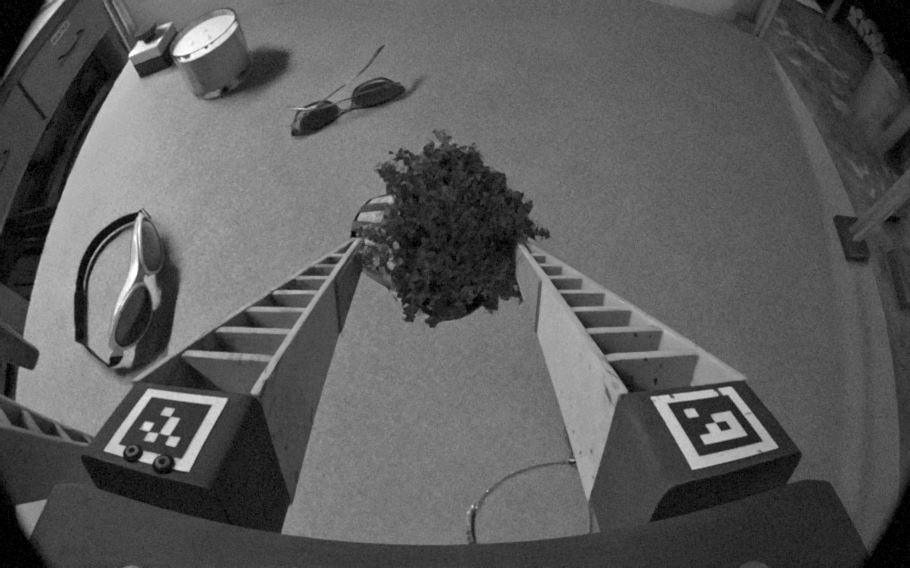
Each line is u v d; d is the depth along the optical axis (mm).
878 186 1396
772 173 453
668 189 440
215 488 50
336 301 131
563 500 330
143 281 376
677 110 487
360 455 347
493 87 495
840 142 1486
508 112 479
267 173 455
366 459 346
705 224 424
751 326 380
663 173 448
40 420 65
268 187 448
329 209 435
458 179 164
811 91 1617
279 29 564
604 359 83
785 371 360
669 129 473
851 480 304
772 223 425
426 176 154
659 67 518
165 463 51
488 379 370
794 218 428
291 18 574
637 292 397
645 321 103
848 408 337
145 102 526
